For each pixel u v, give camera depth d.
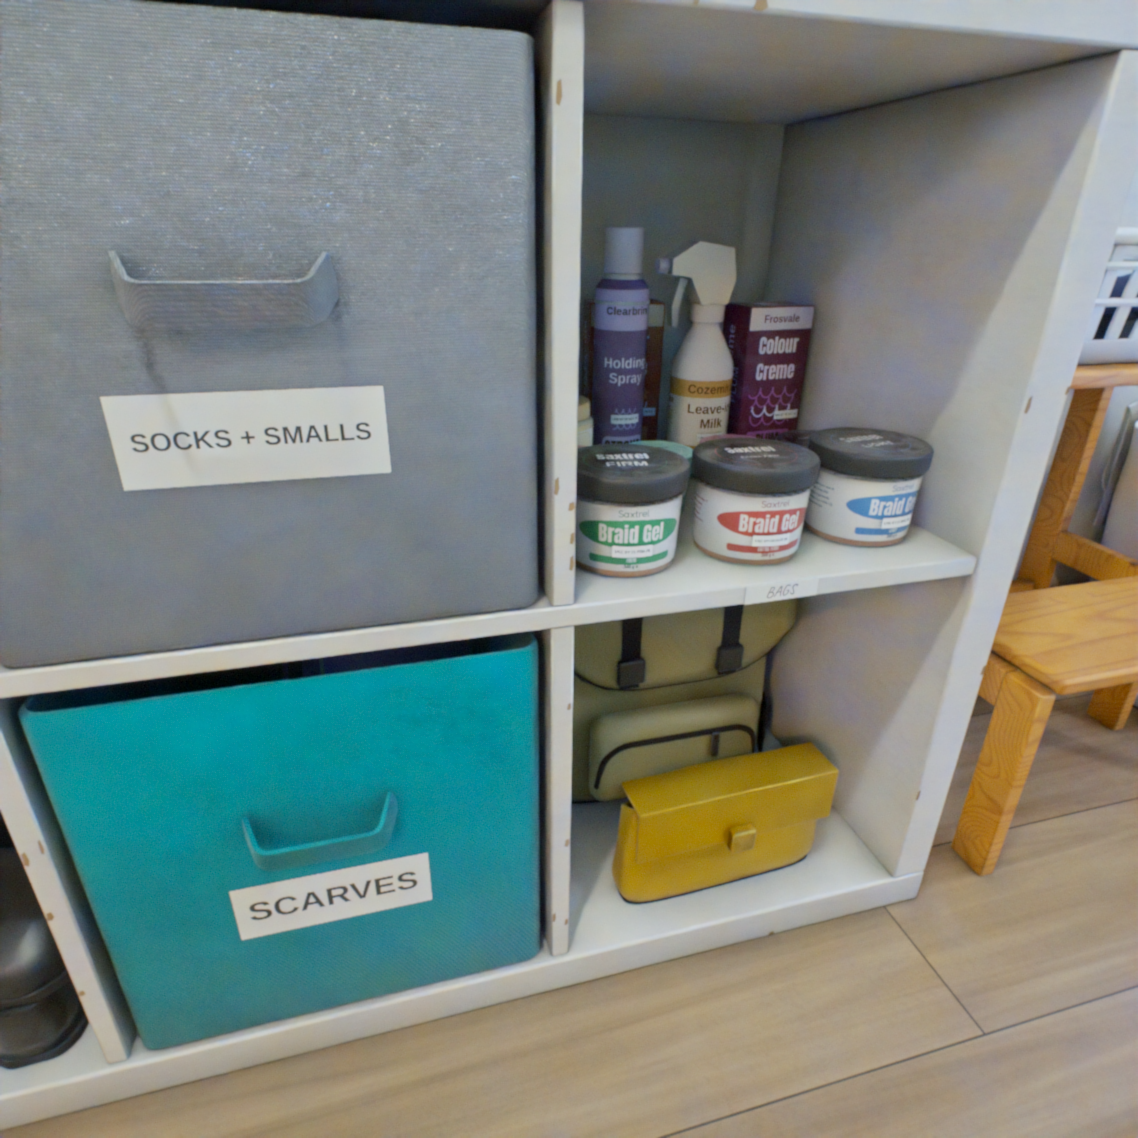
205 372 0.379
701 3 0.366
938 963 0.687
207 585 0.426
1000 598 0.603
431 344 0.404
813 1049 0.613
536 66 0.394
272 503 0.416
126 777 0.463
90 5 0.310
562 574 0.487
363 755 0.504
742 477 0.526
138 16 0.315
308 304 0.356
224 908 0.526
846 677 0.768
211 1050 0.574
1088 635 0.750
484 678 0.504
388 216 0.372
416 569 0.457
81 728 0.441
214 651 0.442
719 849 0.693
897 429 0.656
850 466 0.568
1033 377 0.519
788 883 0.722
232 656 0.447
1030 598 0.824
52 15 0.308
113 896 0.497
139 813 0.476
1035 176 0.500
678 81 0.553
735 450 0.569
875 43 0.433
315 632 0.461
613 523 0.517
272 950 0.555
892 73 0.515
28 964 0.535
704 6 0.368
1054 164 0.486
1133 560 0.969
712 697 0.779
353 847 0.500
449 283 0.393
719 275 0.688
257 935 0.544
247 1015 0.576
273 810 0.503
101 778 0.458
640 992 0.657
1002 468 0.551
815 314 0.755
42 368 0.359
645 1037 0.621
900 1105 0.575
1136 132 0.460
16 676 0.417
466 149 0.369
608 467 0.524
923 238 0.603
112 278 0.352
